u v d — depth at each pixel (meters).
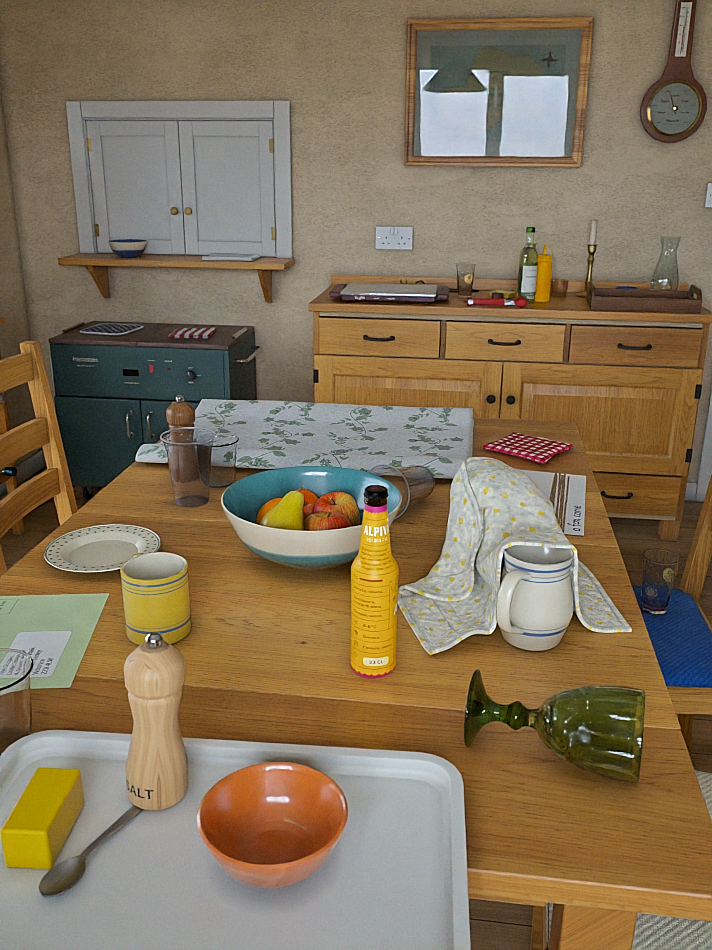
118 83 3.384
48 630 1.108
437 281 3.429
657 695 0.986
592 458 3.137
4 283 3.554
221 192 3.477
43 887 0.695
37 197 3.578
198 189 3.486
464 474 1.267
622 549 3.142
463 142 3.269
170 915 0.678
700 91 3.090
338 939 0.658
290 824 0.757
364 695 0.982
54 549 1.306
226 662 1.044
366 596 0.977
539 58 3.139
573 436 1.912
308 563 1.220
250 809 0.762
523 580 1.042
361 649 1.003
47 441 1.951
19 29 3.369
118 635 1.101
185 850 0.742
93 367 3.302
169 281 3.618
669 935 1.033
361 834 0.761
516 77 3.170
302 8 3.204
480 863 0.748
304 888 0.704
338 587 1.229
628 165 3.226
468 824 0.792
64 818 0.744
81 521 1.446
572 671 1.031
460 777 0.805
